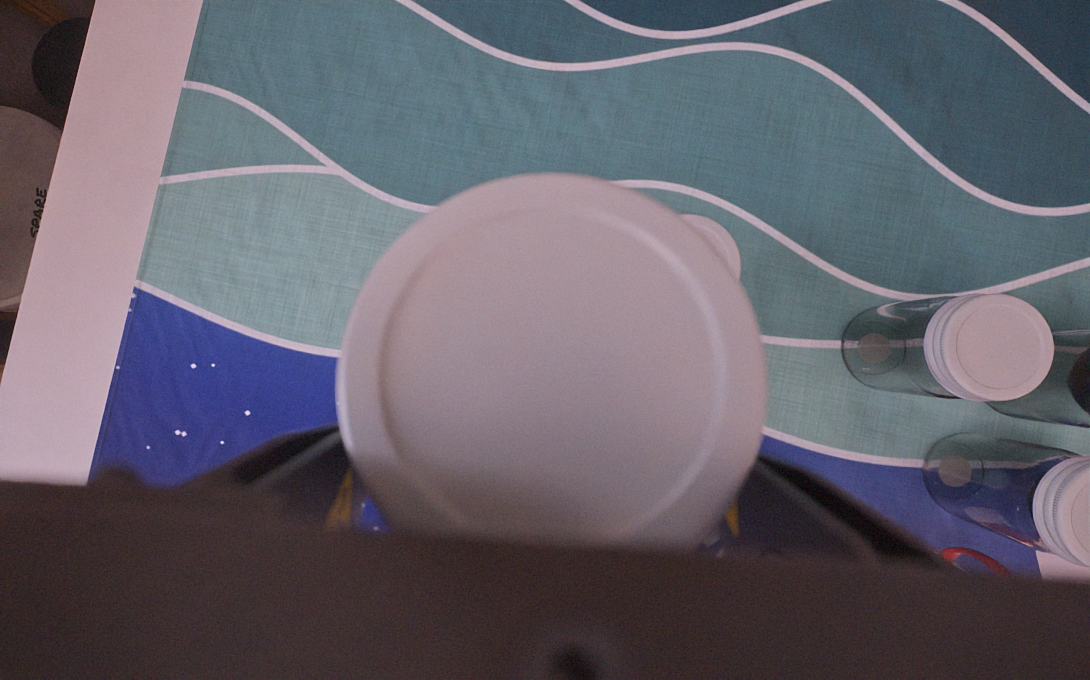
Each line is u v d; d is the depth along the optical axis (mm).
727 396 79
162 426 474
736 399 79
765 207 465
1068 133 459
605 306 84
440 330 83
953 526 449
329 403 470
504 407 80
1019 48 463
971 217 459
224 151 483
